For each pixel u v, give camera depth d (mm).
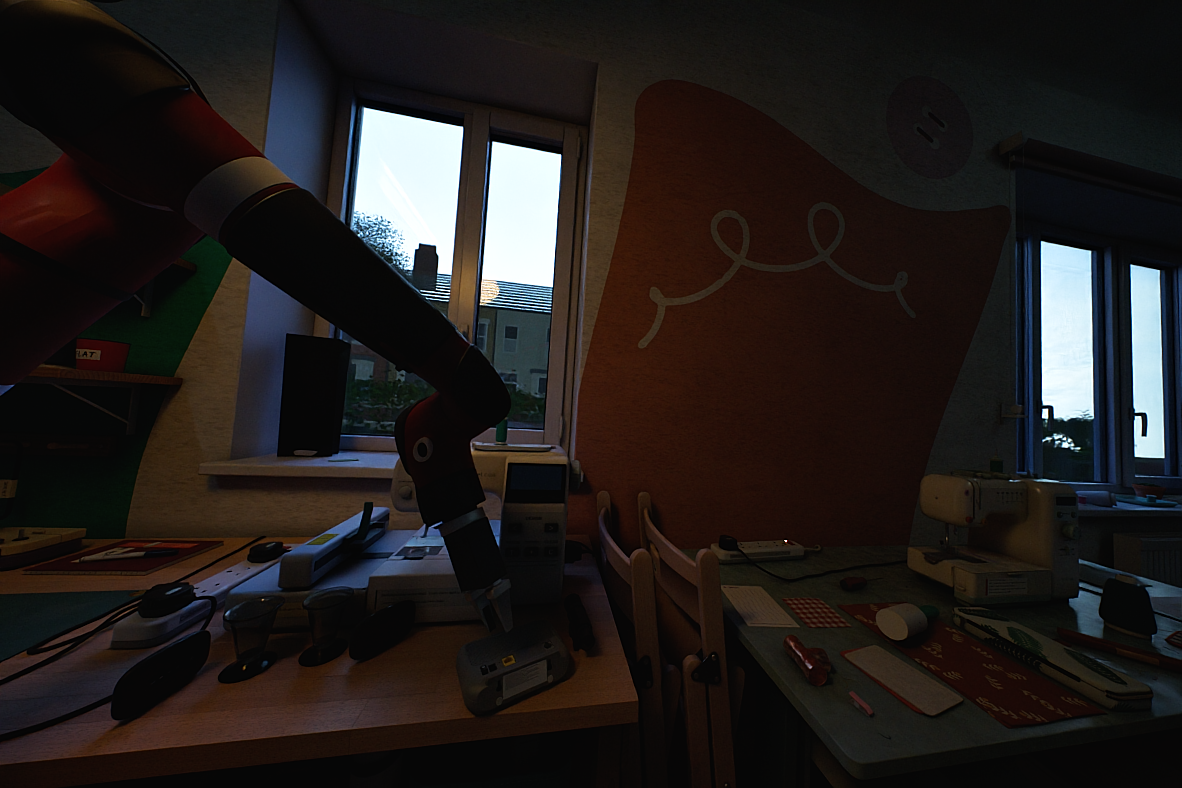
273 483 881
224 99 895
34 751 335
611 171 1084
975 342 1333
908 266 1287
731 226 1156
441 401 430
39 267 313
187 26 886
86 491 811
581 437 1033
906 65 1324
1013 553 839
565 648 476
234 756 355
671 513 1076
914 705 472
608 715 427
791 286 1190
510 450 657
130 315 840
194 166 263
